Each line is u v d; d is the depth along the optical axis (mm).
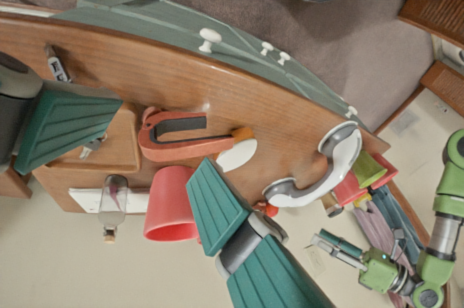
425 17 689
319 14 820
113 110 71
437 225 215
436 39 1100
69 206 252
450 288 766
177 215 182
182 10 498
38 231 221
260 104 204
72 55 98
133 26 181
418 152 1668
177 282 315
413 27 966
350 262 279
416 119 1709
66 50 93
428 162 1545
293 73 438
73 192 213
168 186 213
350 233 714
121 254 297
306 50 999
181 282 319
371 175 371
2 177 163
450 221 194
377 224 716
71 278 210
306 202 351
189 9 566
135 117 146
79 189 218
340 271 529
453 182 206
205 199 76
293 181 411
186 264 354
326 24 877
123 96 143
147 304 254
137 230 352
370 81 1376
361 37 989
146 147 127
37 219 232
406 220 880
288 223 594
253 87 182
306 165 381
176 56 133
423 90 1628
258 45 544
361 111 1723
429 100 1564
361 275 258
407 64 1306
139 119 169
